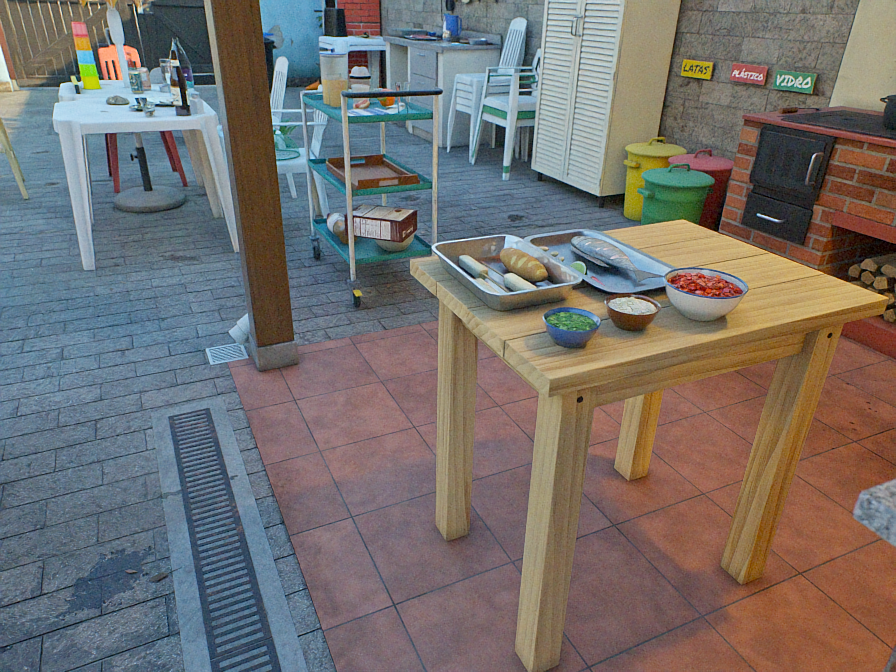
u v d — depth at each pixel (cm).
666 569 167.8
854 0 320.6
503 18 592.9
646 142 427.1
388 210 309.1
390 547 172.1
